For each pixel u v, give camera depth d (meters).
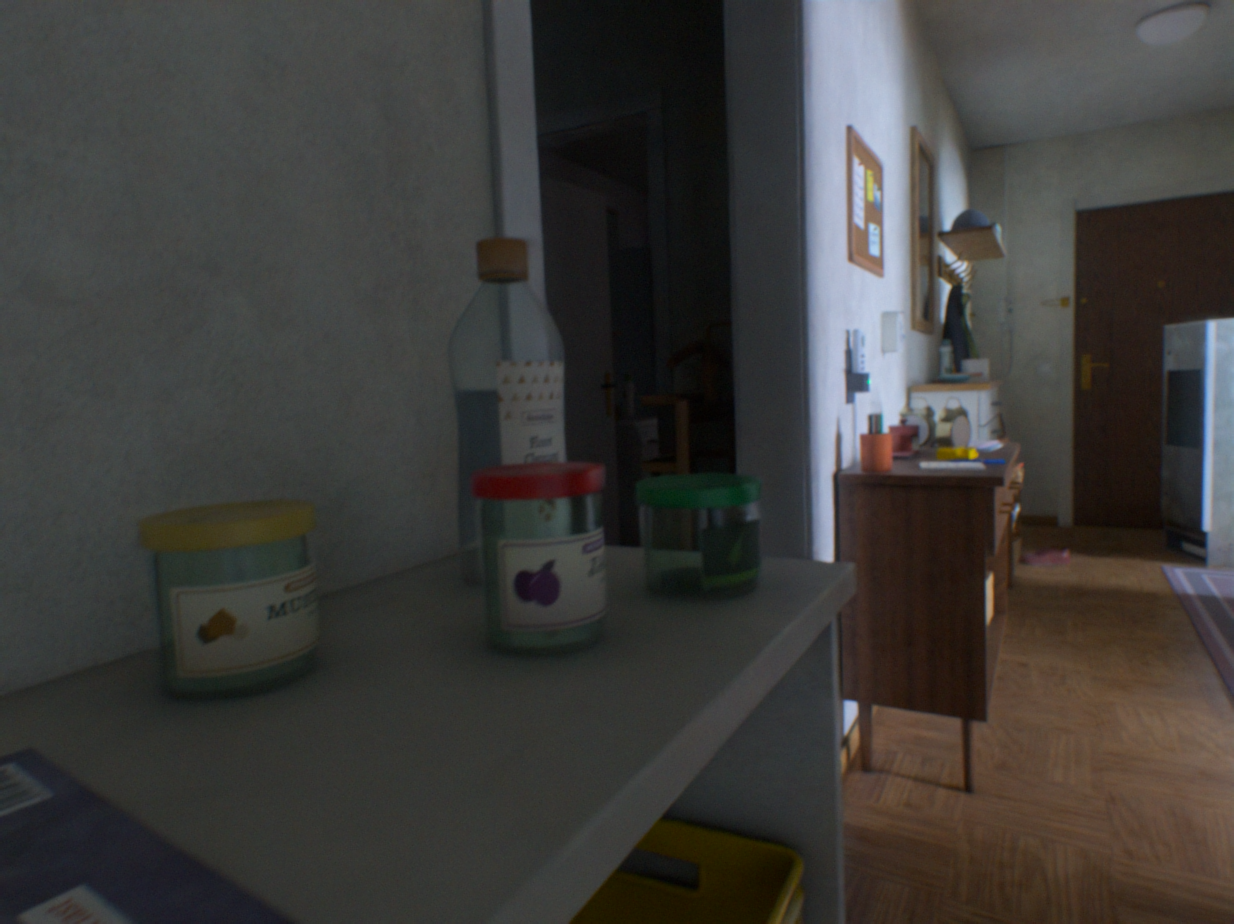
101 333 0.473
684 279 2.795
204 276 0.529
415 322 0.703
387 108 0.673
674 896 0.689
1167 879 1.639
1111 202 4.941
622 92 2.841
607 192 5.154
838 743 0.636
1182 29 3.358
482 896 0.231
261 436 0.567
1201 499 4.111
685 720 0.344
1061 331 5.129
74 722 0.374
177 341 0.513
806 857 0.647
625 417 4.648
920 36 3.288
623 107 2.828
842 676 2.146
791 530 1.838
